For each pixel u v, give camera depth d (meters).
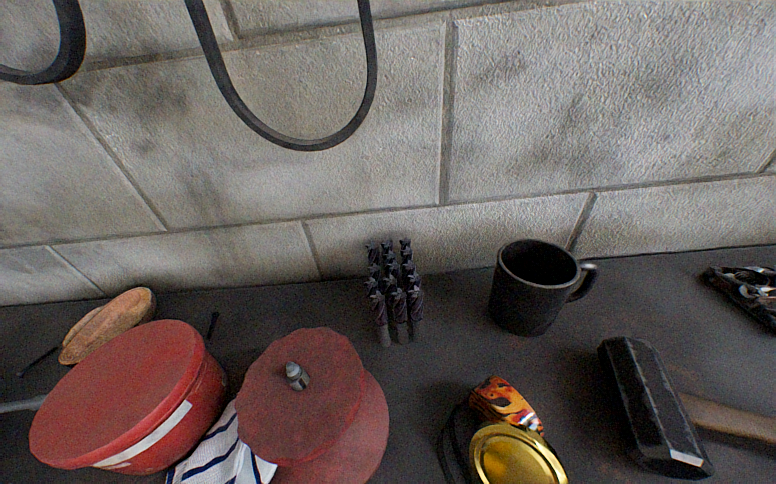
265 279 0.450
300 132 0.299
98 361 0.256
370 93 0.206
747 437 0.209
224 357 0.343
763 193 0.351
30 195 0.348
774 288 0.315
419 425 0.260
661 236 0.395
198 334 0.277
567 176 0.334
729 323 0.306
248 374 0.215
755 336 0.291
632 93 0.276
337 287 0.420
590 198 0.358
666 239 0.399
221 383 0.292
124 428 0.205
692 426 0.209
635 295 0.349
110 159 0.320
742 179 0.340
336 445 0.226
